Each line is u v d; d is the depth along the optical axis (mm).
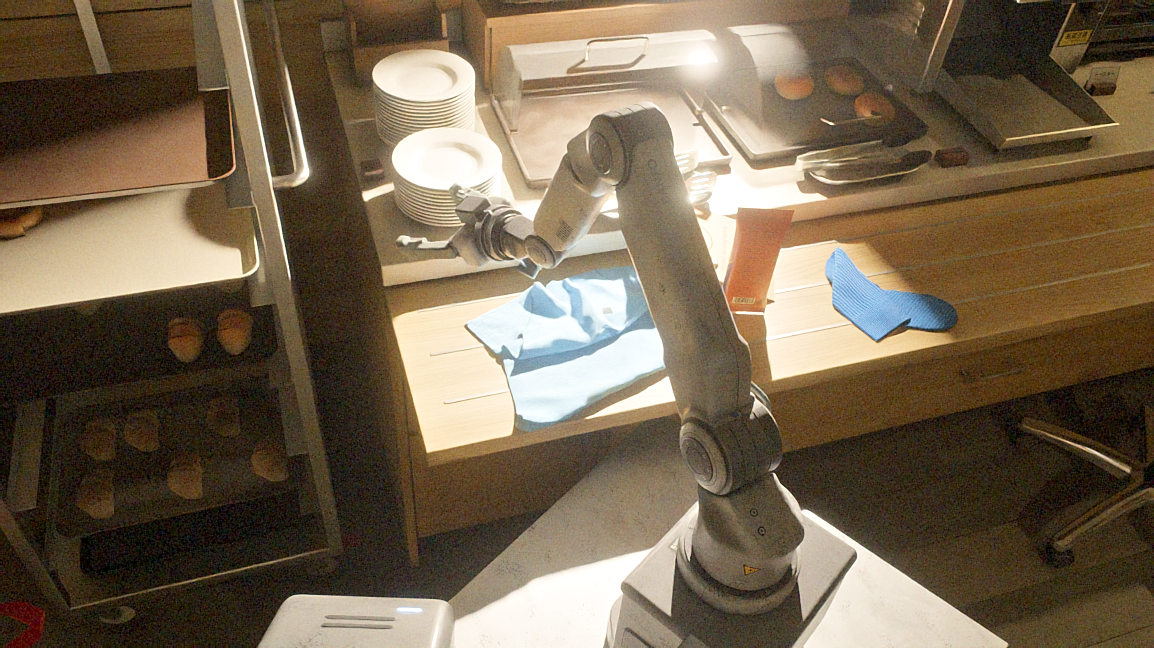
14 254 1346
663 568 938
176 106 1342
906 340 1373
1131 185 1718
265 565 1743
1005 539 2098
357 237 1735
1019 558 2065
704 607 910
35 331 1473
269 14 1509
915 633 1145
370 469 2107
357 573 1918
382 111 1476
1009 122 1689
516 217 1113
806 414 2017
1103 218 1633
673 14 1693
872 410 2095
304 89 1803
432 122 1463
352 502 2040
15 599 1823
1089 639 1935
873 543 2065
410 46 1648
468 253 1131
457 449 1175
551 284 1392
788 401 1958
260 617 1834
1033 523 2136
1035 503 2178
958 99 1703
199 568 1723
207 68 1110
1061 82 1779
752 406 868
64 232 1388
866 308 1398
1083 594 2011
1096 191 1695
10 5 1537
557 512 1232
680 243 831
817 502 2133
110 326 1493
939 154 1623
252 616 1834
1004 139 1612
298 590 1881
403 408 1587
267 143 1786
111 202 1446
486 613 1121
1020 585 2015
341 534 1863
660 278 849
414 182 1334
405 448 1662
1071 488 2218
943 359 2042
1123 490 2055
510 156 1549
